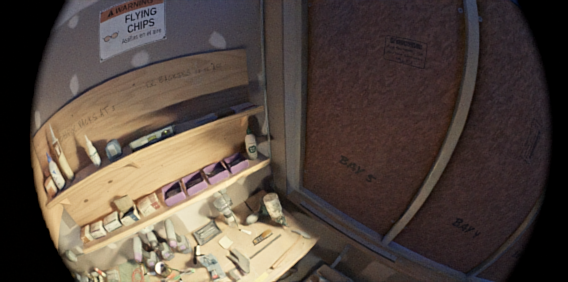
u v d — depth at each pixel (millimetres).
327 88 871
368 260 853
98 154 360
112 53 319
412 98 556
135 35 375
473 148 376
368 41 605
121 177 479
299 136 1113
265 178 1333
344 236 973
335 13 651
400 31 481
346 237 963
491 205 280
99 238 257
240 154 977
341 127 895
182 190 673
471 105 352
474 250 315
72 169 211
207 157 860
